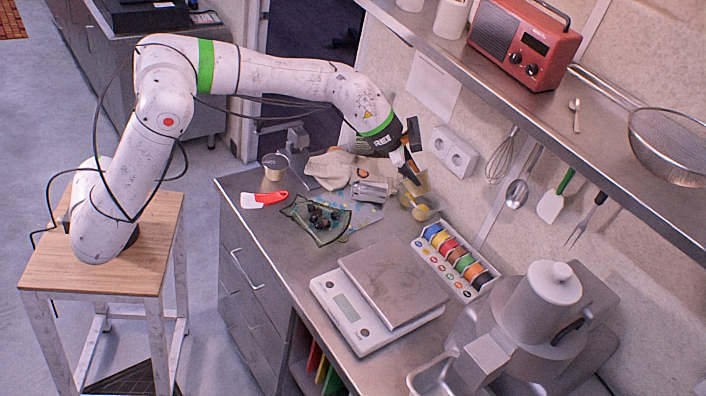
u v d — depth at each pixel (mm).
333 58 4193
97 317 1991
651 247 1151
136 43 2345
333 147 1777
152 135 1033
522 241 1448
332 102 1283
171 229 1541
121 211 1129
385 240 1436
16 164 2685
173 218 1574
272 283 1508
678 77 1014
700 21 959
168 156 1101
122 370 1999
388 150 1322
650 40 1037
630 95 1094
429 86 1580
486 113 1429
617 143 993
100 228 1149
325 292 1315
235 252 1641
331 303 1294
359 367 1229
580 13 1138
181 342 1982
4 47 3430
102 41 2491
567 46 1020
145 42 1126
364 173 1692
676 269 1119
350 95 1191
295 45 4232
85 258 1198
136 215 1152
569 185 1277
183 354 2098
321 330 1283
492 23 1120
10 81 3179
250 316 1764
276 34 4310
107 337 2090
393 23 1238
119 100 2540
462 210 1611
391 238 1445
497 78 1101
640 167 944
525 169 1373
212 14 2591
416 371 1137
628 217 1175
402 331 1280
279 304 1508
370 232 1567
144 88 1032
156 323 1458
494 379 1159
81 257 1198
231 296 1771
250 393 2033
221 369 2082
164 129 1029
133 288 1369
